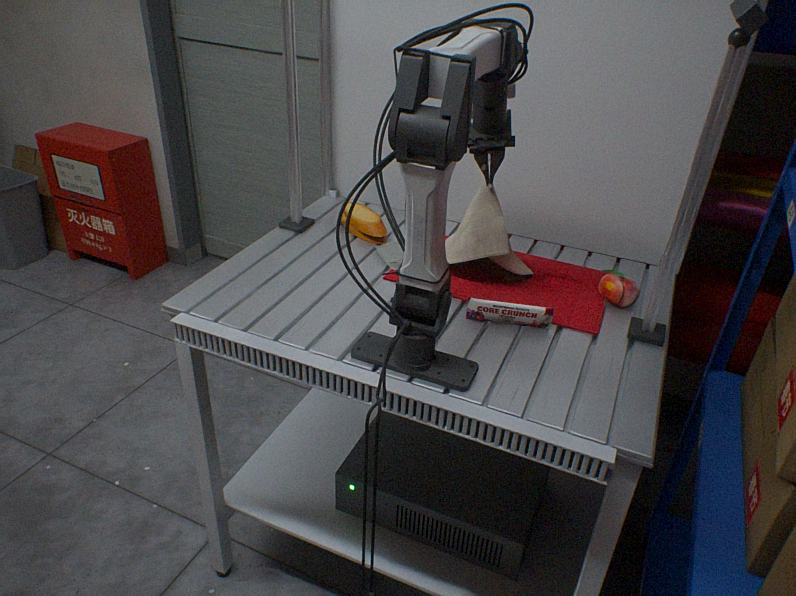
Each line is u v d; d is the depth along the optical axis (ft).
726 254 5.953
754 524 3.165
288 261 4.202
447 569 4.337
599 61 3.949
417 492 4.411
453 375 3.192
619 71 3.931
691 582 3.059
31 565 5.056
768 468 3.195
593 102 4.075
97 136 8.304
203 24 7.708
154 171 8.644
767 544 2.982
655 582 4.748
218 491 4.570
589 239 4.517
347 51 4.581
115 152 7.964
